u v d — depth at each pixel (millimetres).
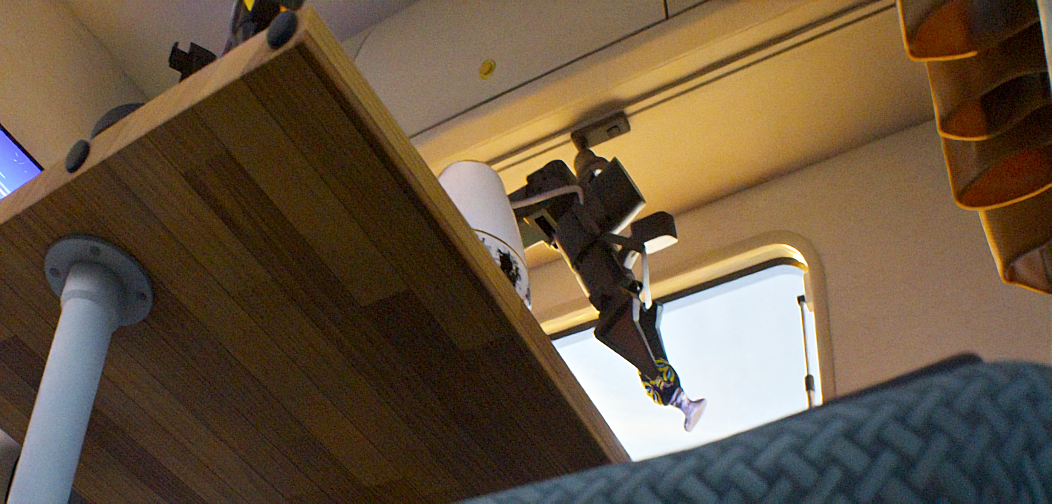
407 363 814
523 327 771
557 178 1311
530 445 866
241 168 692
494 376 806
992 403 262
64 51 2137
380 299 764
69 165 725
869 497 271
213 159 691
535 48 1572
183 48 2207
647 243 1213
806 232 1475
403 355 807
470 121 1612
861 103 1418
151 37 2199
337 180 685
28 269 814
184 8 2129
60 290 818
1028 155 758
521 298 779
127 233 761
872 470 275
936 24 694
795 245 1472
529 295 868
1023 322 1188
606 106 1521
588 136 1538
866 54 1358
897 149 1429
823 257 1437
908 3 681
